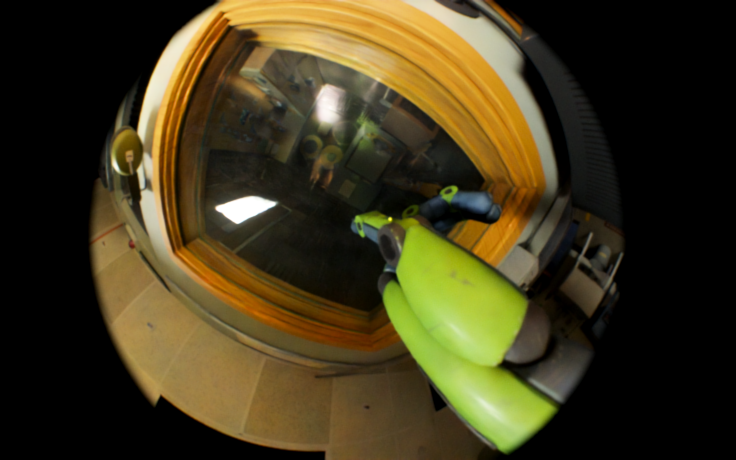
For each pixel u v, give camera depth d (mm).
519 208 129
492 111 74
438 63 61
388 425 396
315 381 616
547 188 108
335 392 591
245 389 321
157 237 137
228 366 375
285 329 238
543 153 80
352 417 430
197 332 385
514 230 134
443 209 77
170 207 115
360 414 465
